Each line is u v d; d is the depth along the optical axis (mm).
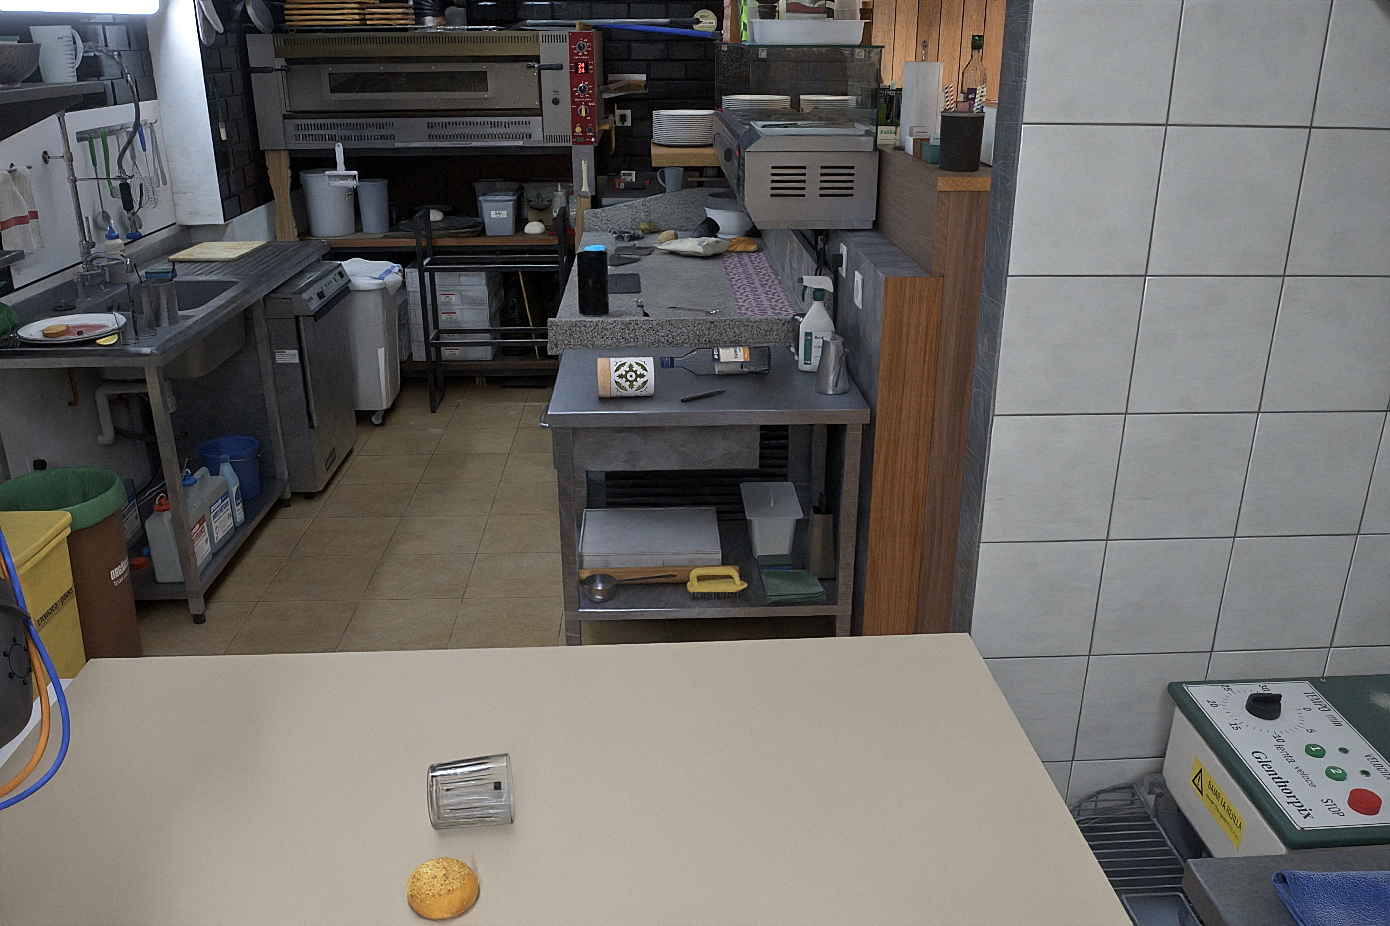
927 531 2857
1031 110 1435
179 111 4459
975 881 1173
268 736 1413
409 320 5527
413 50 4896
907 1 5855
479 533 4092
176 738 1406
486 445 4960
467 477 4605
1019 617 1715
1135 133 1451
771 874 1184
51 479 3155
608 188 5464
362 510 4285
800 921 1120
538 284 6159
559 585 3709
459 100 5003
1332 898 1132
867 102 3208
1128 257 1512
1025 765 1360
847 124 3233
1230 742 1515
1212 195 1486
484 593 3655
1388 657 1776
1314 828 1345
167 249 4504
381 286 4897
